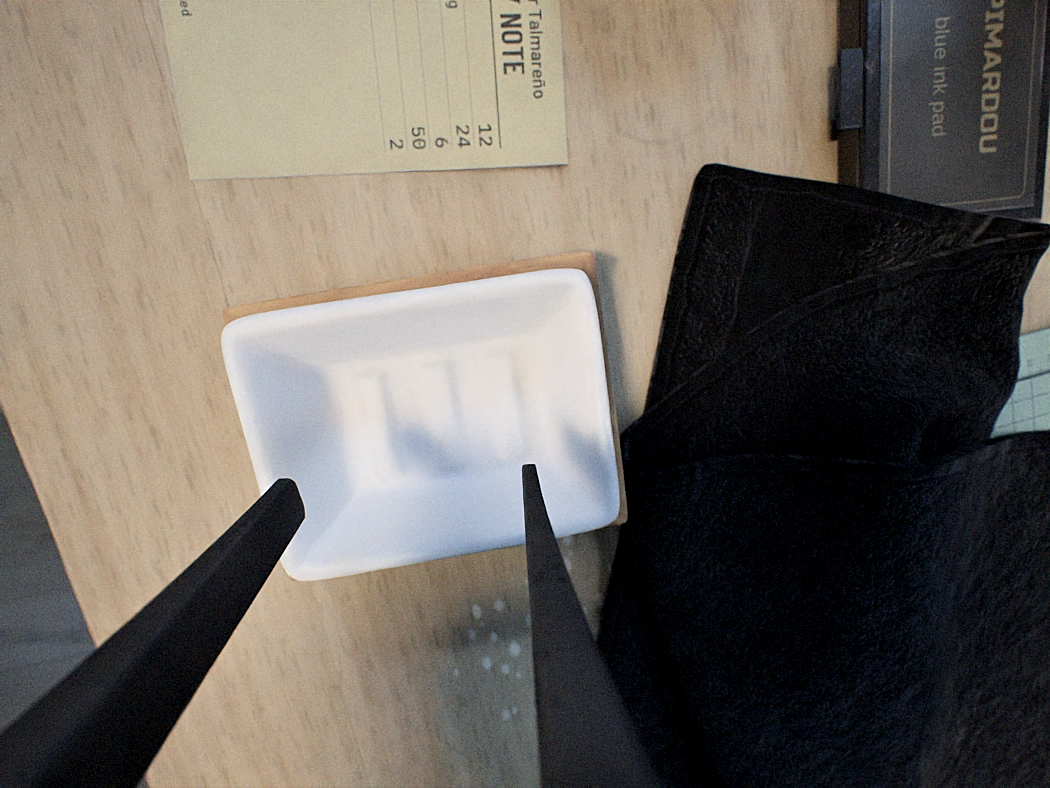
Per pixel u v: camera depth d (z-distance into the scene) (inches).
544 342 5.65
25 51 5.74
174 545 6.88
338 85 6.03
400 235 6.40
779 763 7.10
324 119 6.08
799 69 6.43
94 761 2.11
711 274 6.65
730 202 6.47
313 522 5.30
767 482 6.77
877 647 6.78
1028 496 7.49
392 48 6.01
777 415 6.79
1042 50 6.03
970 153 6.18
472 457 6.05
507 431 5.93
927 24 5.87
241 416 4.72
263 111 6.02
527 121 6.25
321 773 7.68
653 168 6.50
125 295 6.27
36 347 6.30
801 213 6.37
